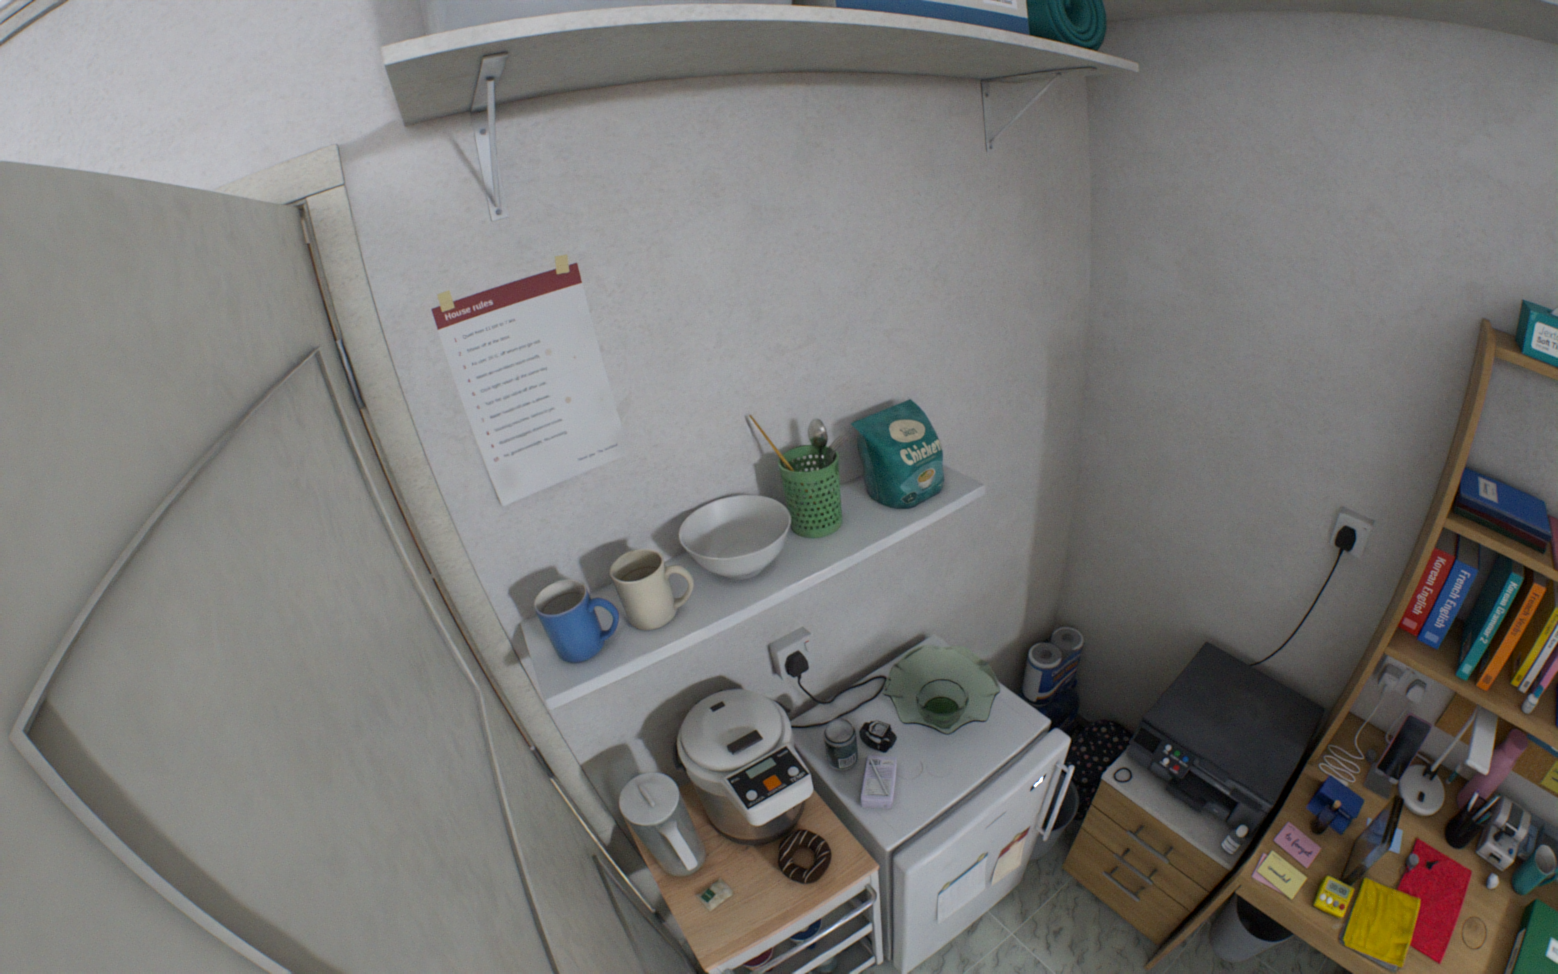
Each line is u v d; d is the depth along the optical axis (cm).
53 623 8.7
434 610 68.2
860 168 95.5
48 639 8.2
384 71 53.6
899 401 118.1
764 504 99.8
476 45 38.1
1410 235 69.7
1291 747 98.5
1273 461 112.4
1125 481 153.3
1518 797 55.7
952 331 119.9
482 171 65.2
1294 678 117.3
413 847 30.5
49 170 9.6
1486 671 57.9
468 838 41.9
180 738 13.6
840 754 110.3
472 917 32.5
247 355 32.6
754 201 87.7
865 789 105.8
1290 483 109.7
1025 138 113.9
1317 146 79.8
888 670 138.0
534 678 93.6
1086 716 193.8
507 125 65.0
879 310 107.9
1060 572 184.0
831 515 100.6
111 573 12.4
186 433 21.7
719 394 96.0
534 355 77.7
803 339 101.2
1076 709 186.0
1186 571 142.7
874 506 108.0
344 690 32.5
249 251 35.7
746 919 89.6
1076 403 155.8
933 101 98.5
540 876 56.7
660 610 83.9
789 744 95.8
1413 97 57.9
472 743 60.1
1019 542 162.0
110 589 12.4
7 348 8.0
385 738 35.9
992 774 109.1
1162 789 115.3
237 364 30.5
